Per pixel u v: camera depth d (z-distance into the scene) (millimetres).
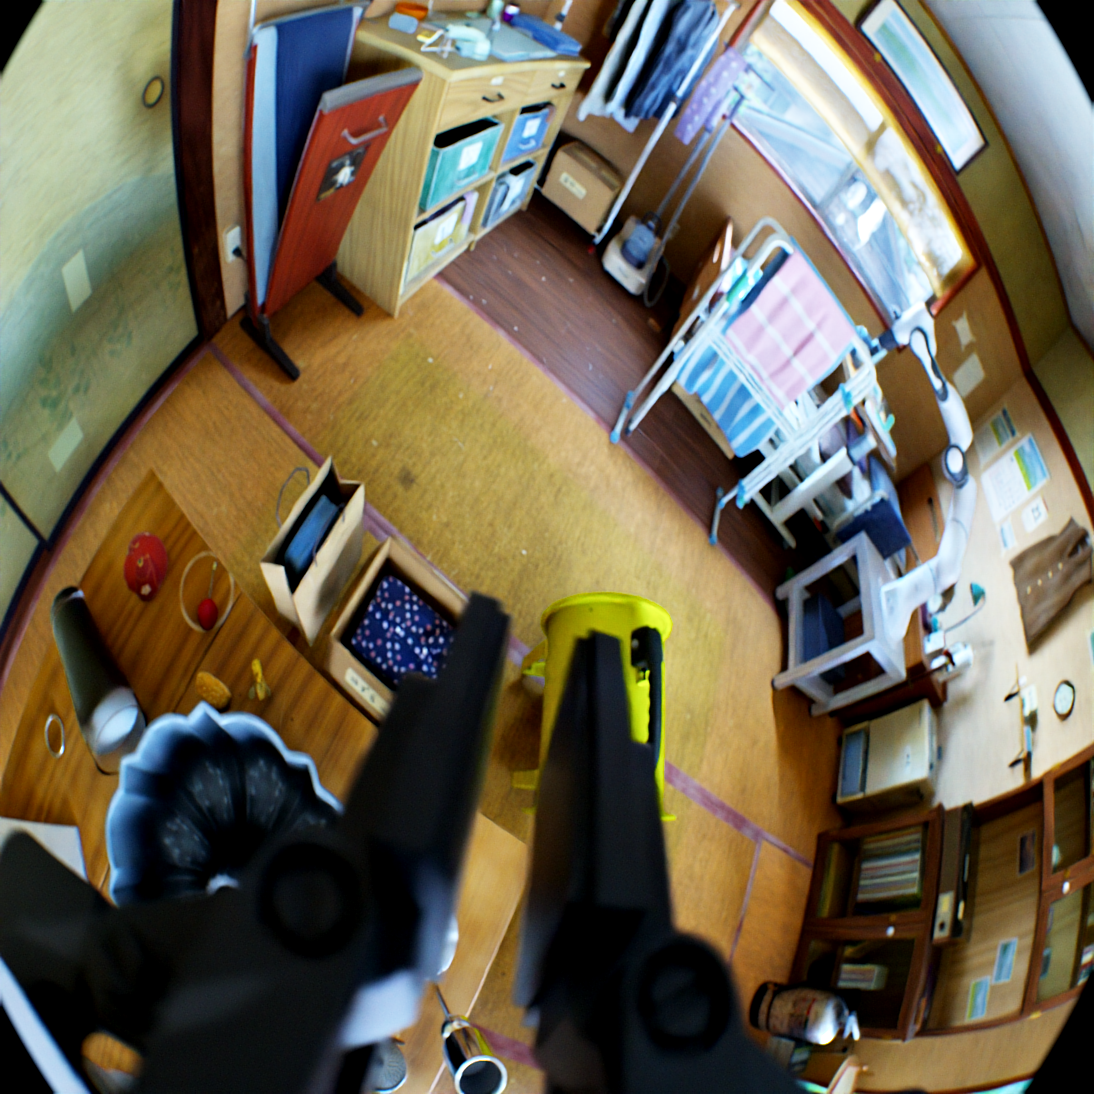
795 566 2049
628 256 2062
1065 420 829
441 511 1289
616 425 1730
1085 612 567
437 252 1526
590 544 1486
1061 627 719
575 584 1405
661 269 2431
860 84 1114
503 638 59
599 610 970
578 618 984
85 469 718
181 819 257
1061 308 758
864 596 1317
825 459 1738
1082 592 608
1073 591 656
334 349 1309
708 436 2043
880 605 1302
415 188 1081
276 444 1116
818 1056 945
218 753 291
